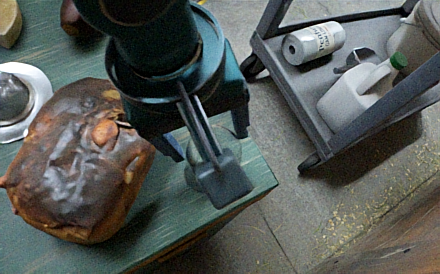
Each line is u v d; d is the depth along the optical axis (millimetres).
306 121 912
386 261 688
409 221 970
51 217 244
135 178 297
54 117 255
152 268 648
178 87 151
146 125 199
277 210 1032
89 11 92
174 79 191
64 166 249
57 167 246
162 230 361
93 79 288
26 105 321
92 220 257
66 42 355
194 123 149
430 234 744
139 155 289
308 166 1007
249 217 988
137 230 349
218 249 928
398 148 1324
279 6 762
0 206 290
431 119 1471
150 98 155
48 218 247
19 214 251
